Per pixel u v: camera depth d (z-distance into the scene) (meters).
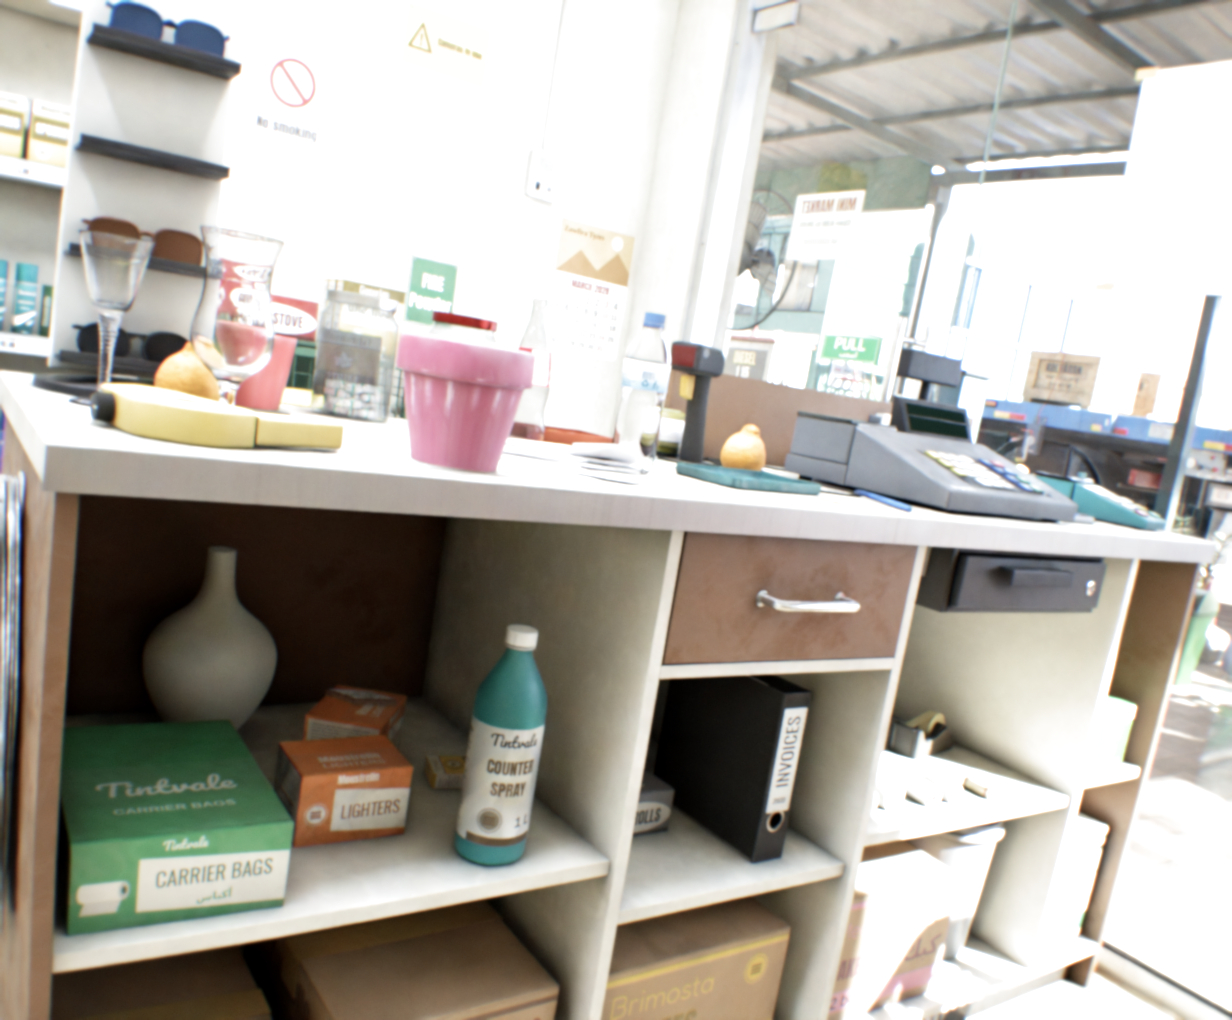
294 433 0.932
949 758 1.903
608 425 3.555
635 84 3.319
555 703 1.328
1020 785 1.819
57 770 0.825
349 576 1.550
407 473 0.925
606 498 1.055
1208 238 1.983
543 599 1.364
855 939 1.572
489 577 1.494
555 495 1.018
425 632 1.646
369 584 1.572
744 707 1.444
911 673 2.094
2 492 1.004
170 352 1.169
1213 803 3.284
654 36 3.319
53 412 0.931
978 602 1.492
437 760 1.364
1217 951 2.244
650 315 1.275
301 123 2.762
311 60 2.740
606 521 1.062
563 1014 1.281
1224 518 9.165
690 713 1.538
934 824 1.581
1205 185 1.989
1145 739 1.934
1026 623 1.887
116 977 1.169
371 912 1.037
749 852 1.427
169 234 1.141
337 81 2.794
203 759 1.096
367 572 1.565
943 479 1.500
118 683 1.395
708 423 1.858
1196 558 1.822
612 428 3.562
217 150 1.183
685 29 3.312
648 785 1.464
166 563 1.396
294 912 0.998
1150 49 4.388
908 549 1.378
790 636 1.285
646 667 1.168
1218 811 3.212
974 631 1.977
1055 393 8.449
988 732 1.943
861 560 1.329
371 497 0.908
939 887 1.667
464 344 0.958
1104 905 1.983
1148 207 2.087
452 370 0.961
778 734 1.393
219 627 1.310
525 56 3.085
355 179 2.881
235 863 0.966
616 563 1.226
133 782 1.015
